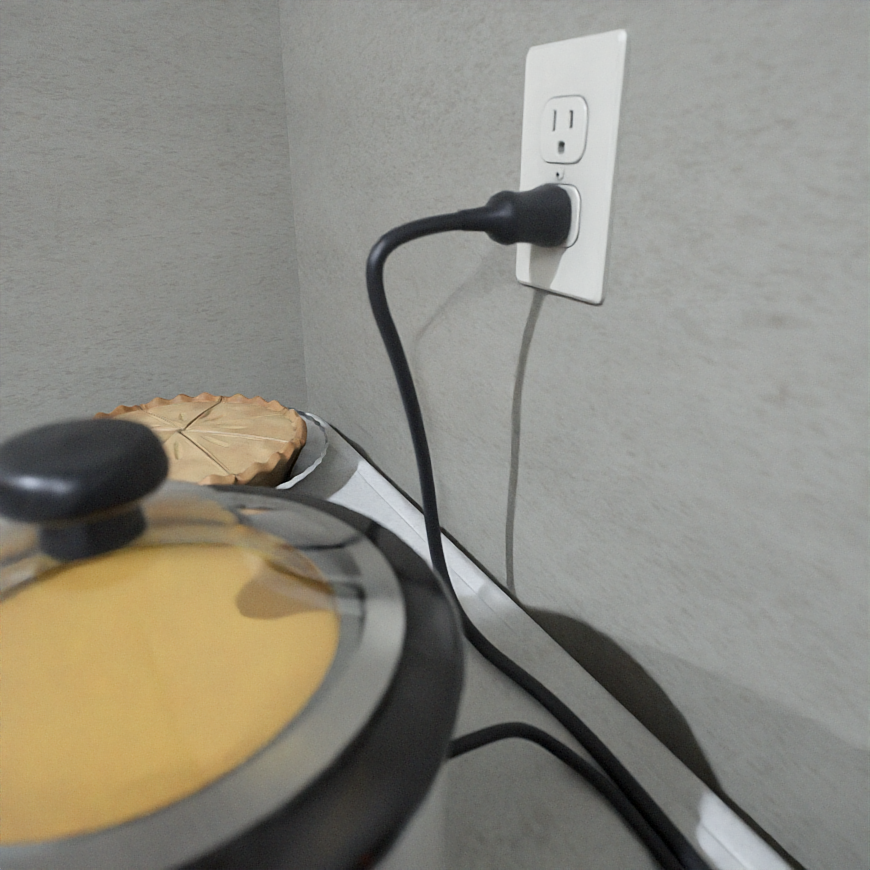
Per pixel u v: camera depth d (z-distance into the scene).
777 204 0.239
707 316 0.275
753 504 0.272
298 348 0.771
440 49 0.412
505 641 0.382
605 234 0.312
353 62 0.522
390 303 0.543
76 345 0.663
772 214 0.242
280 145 0.688
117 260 0.654
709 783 0.323
